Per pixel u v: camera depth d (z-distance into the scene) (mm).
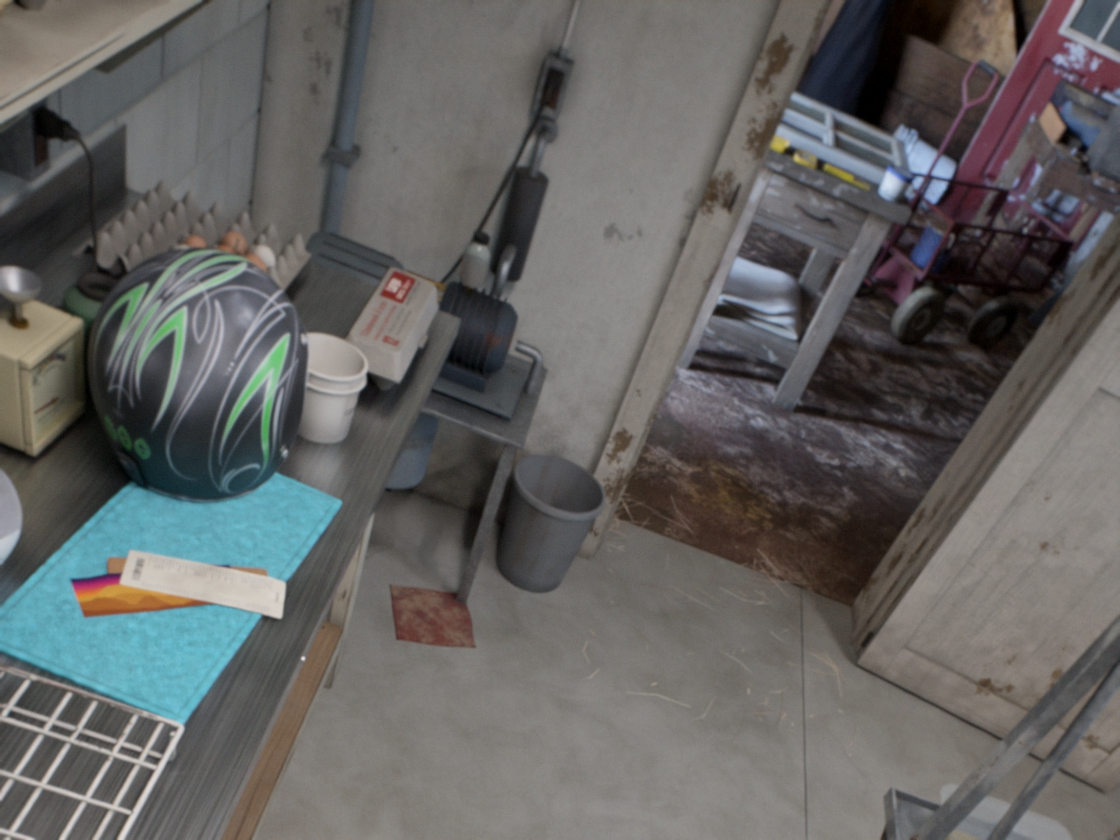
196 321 1230
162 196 1819
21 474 1336
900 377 4723
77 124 1634
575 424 2856
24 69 995
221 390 1258
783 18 2135
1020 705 3122
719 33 2184
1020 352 5390
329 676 2470
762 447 3904
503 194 2469
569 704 2726
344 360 1566
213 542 1361
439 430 2931
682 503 3500
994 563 2872
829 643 3261
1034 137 5488
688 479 3607
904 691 3226
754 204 3659
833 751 2941
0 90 956
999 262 5194
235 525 1394
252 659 1263
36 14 1077
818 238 3716
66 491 1342
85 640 1197
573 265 2560
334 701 2482
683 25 2184
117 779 1102
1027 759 3205
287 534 1415
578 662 2840
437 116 2373
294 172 2505
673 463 3643
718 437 3857
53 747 1102
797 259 5241
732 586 3290
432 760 2463
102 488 1366
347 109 2329
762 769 2802
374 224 2562
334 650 2325
